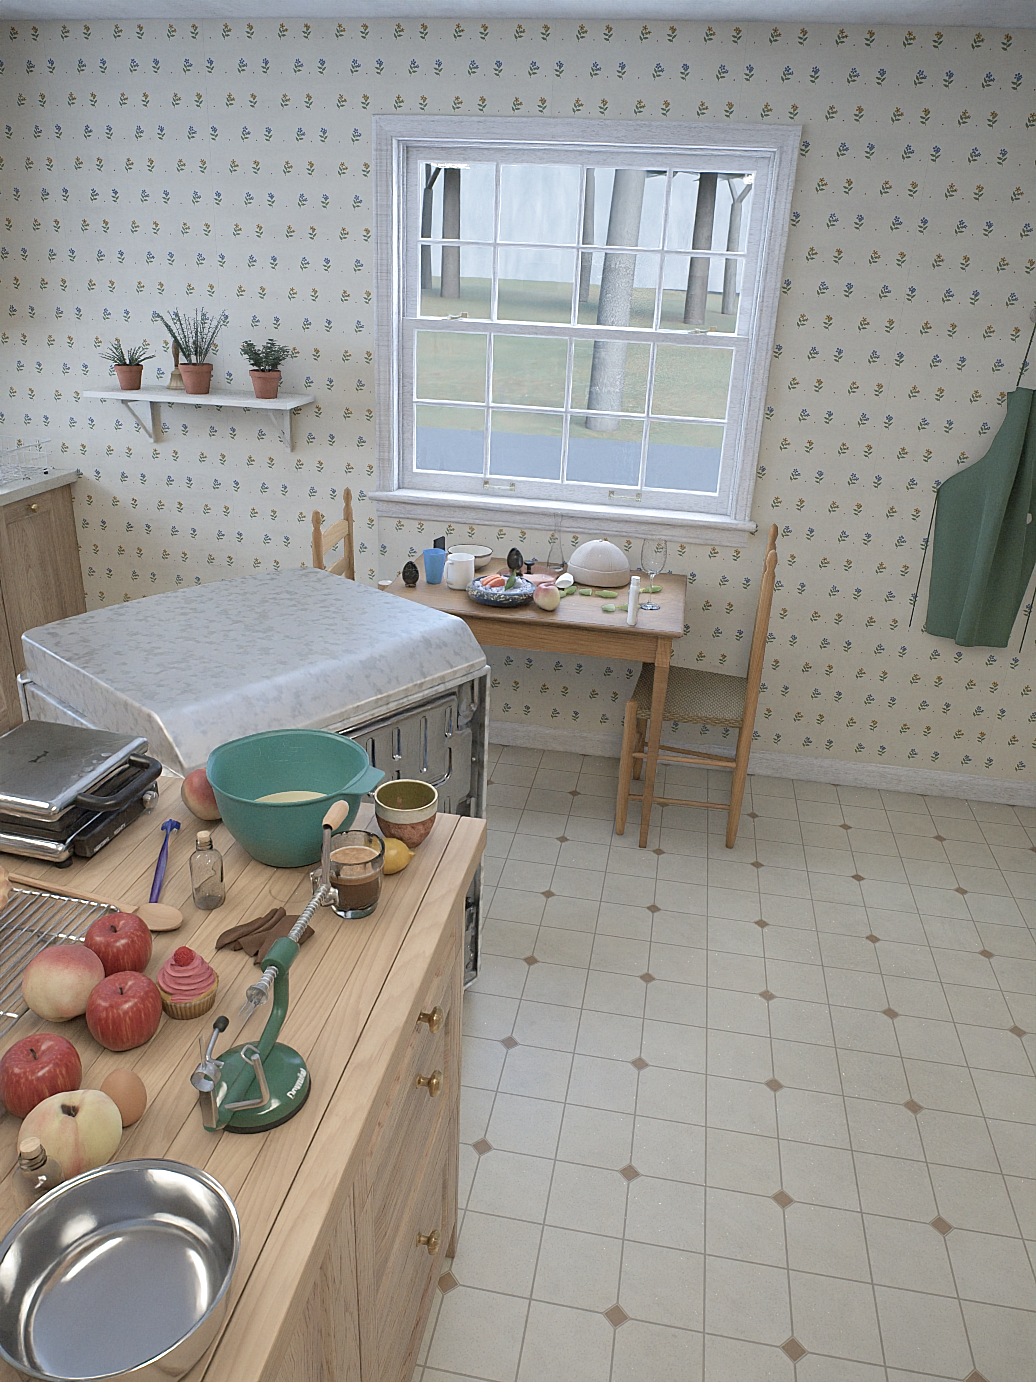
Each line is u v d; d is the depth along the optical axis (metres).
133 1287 0.767
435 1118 1.478
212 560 3.655
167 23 2.982
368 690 1.862
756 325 3.020
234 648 1.882
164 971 1.040
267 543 3.589
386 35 2.892
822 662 3.390
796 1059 2.276
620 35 2.788
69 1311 0.744
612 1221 1.864
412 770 2.017
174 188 3.167
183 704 1.641
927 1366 1.626
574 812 3.276
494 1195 1.906
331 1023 1.051
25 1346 0.709
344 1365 1.055
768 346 3.021
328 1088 0.967
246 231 3.180
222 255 3.223
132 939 1.071
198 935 1.176
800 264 2.933
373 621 2.056
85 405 3.509
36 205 3.266
